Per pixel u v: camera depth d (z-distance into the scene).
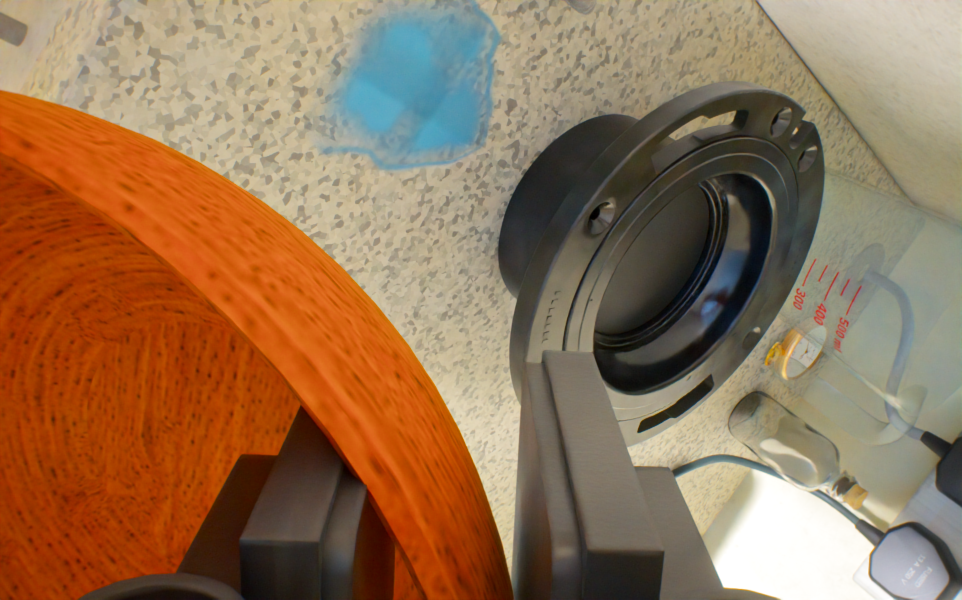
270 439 0.128
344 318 0.075
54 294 0.125
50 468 0.139
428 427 0.077
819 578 0.662
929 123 0.450
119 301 0.126
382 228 0.362
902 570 0.580
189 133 0.293
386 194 0.355
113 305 0.126
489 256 0.408
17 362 0.132
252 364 0.125
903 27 0.353
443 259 0.392
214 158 0.303
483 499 0.085
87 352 0.132
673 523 0.076
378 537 0.078
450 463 0.078
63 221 0.113
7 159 0.068
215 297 0.066
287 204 0.330
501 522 0.529
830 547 0.663
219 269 0.067
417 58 0.331
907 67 0.393
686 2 0.403
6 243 0.117
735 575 0.701
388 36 0.319
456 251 0.394
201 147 0.298
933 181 0.556
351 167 0.339
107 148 0.072
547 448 0.074
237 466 0.082
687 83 0.431
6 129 0.068
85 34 0.267
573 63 0.380
